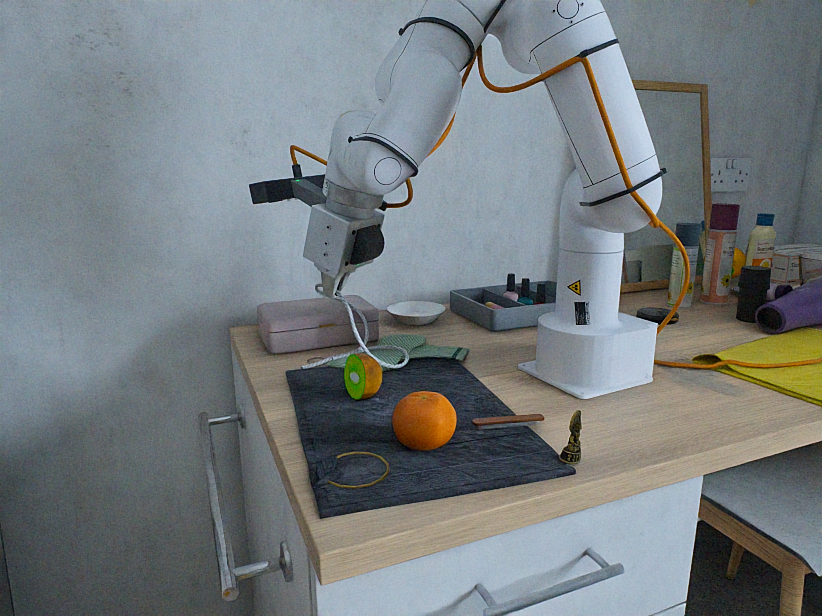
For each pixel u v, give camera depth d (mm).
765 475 1085
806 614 1331
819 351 860
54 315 916
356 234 711
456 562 515
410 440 550
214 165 958
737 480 1061
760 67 1388
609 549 593
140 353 980
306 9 959
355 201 688
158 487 1044
